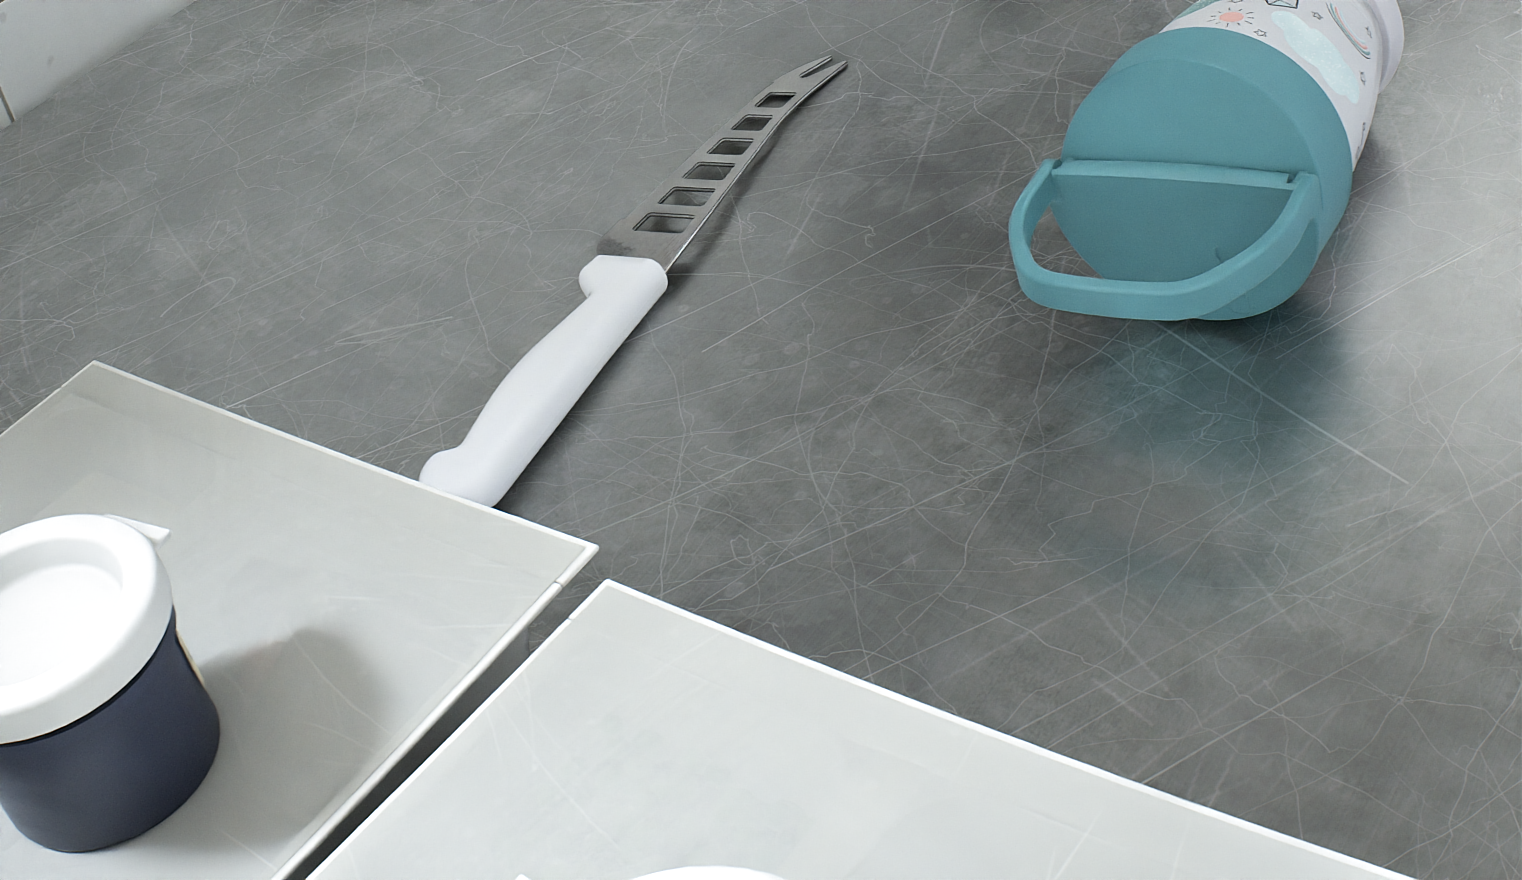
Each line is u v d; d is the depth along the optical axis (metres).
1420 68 0.679
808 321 0.638
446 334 0.681
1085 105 0.582
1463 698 0.433
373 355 0.680
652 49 0.838
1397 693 0.441
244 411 0.667
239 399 0.675
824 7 0.834
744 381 0.617
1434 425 0.519
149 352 0.716
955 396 0.585
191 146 0.862
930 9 0.810
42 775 0.425
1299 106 0.549
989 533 0.528
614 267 0.666
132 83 0.939
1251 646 0.467
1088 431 0.556
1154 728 0.452
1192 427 0.545
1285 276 0.555
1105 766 0.446
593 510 0.578
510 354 0.661
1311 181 0.533
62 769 0.425
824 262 0.666
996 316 0.615
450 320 0.689
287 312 0.719
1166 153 0.566
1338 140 0.557
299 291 0.730
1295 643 0.464
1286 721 0.443
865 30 0.807
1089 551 0.512
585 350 0.626
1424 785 0.415
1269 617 0.474
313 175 0.810
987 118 0.723
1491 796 0.406
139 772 0.435
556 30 0.877
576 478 0.594
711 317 0.653
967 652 0.491
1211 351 0.573
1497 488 0.491
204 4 1.006
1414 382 0.536
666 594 0.538
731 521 0.559
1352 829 0.410
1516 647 0.442
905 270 0.650
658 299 0.670
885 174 0.706
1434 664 0.445
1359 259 0.593
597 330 0.635
